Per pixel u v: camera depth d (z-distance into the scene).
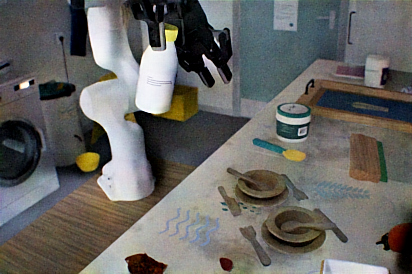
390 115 1.300
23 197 2.143
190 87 3.622
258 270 0.636
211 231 0.739
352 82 1.708
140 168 1.140
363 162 0.922
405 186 0.869
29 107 2.073
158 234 0.732
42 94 2.426
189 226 0.755
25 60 2.559
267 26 3.089
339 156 1.025
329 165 0.979
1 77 1.994
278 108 1.115
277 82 3.255
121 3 1.003
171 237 0.723
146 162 1.170
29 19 2.505
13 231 1.990
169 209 0.810
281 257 0.665
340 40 2.827
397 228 0.639
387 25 1.995
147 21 0.451
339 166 0.973
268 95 3.349
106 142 3.103
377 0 1.966
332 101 1.439
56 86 2.552
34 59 2.632
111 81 1.030
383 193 0.845
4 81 1.904
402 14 1.927
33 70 2.646
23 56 2.534
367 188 0.869
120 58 1.021
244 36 3.228
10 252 0.910
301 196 0.837
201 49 0.635
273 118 1.291
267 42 3.149
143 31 3.728
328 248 0.681
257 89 3.378
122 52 1.026
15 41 2.440
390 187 0.868
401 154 1.027
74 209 1.105
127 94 1.029
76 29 2.873
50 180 2.331
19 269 0.854
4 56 2.384
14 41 2.432
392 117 1.281
